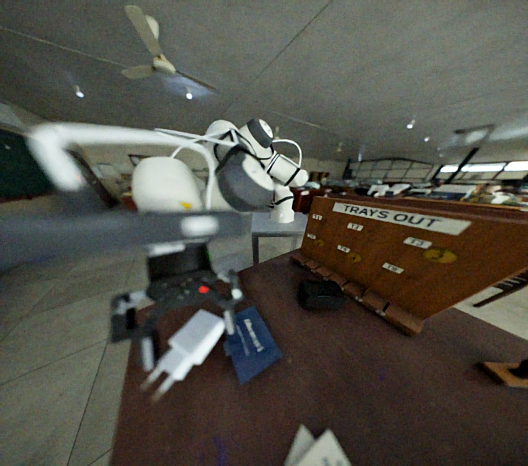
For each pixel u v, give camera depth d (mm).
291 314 298
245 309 293
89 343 870
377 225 273
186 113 3065
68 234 57
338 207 324
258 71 1842
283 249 2006
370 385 197
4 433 565
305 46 1488
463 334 261
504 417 171
